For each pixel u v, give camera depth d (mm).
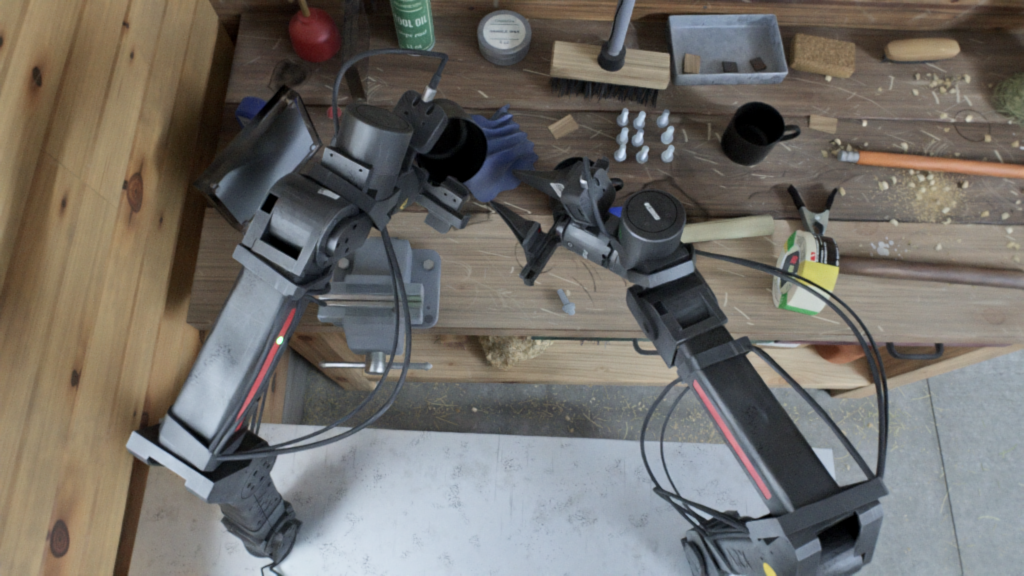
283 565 934
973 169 1134
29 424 763
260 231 543
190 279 1167
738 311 1064
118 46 933
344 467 979
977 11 1208
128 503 977
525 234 719
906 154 1164
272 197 552
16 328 740
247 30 1226
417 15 1117
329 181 576
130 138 966
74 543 849
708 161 1152
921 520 1816
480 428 1878
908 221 1124
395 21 1148
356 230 571
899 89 1209
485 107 1180
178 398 558
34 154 763
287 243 551
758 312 1064
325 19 1165
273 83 1189
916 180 1148
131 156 972
